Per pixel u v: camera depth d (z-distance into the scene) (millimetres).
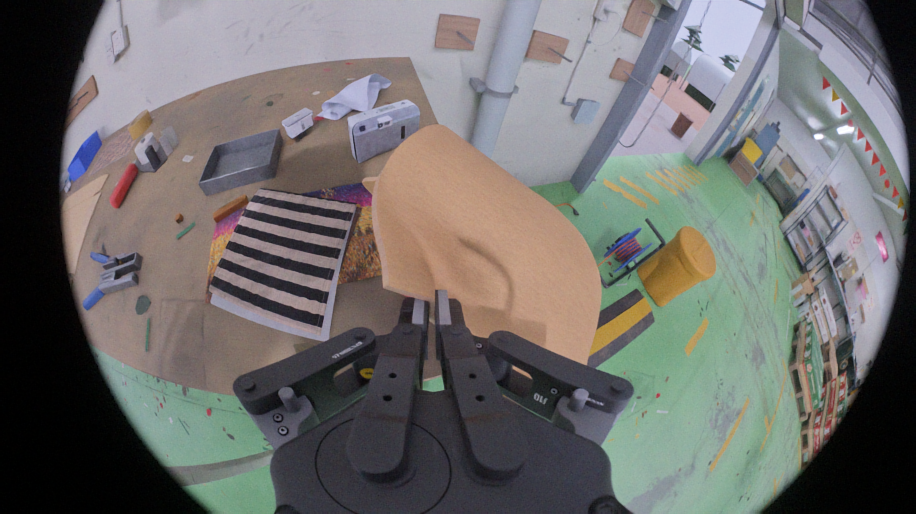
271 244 218
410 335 81
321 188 302
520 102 1064
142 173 156
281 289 190
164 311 88
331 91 479
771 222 2902
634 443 576
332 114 415
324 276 218
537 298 135
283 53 515
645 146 2725
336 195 298
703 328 1067
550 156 1461
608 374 61
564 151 1477
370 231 277
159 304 87
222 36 343
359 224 279
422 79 813
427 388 715
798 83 1808
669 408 695
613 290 1196
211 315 133
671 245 1122
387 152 382
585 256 181
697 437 511
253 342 143
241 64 449
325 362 55
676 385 792
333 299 208
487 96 865
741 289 1377
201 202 210
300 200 271
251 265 191
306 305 192
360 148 329
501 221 139
